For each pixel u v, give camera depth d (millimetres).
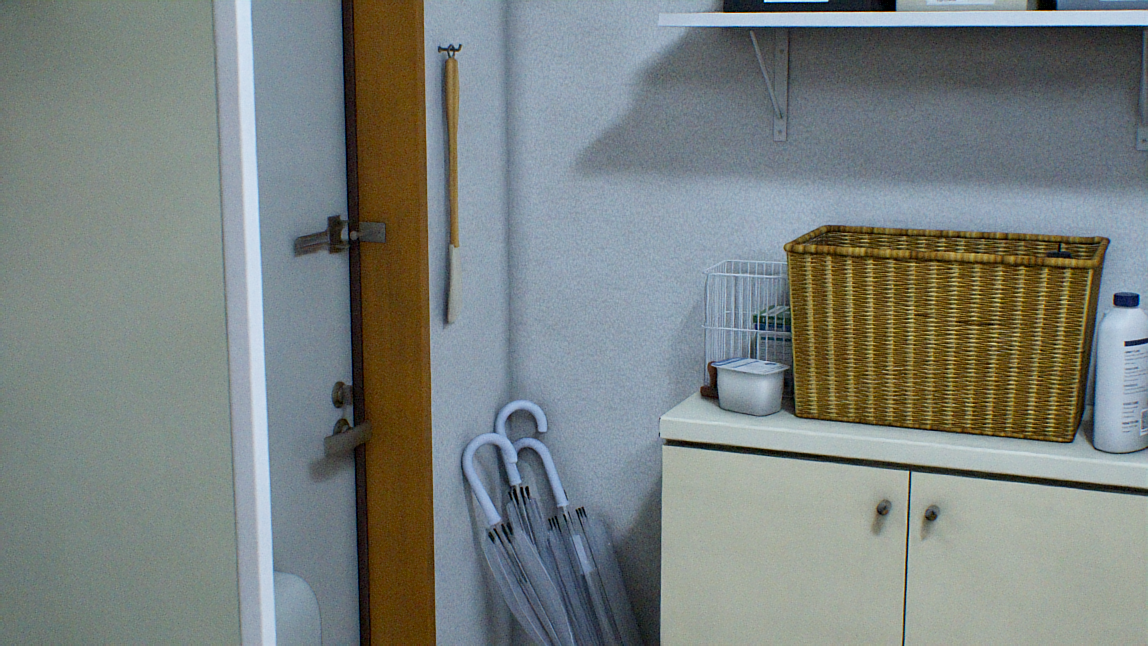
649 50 2680
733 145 2652
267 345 2349
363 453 2607
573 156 2769
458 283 2618
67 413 1234
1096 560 2201
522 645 2987
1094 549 2199
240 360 1163
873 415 2354
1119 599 2198
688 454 2415
